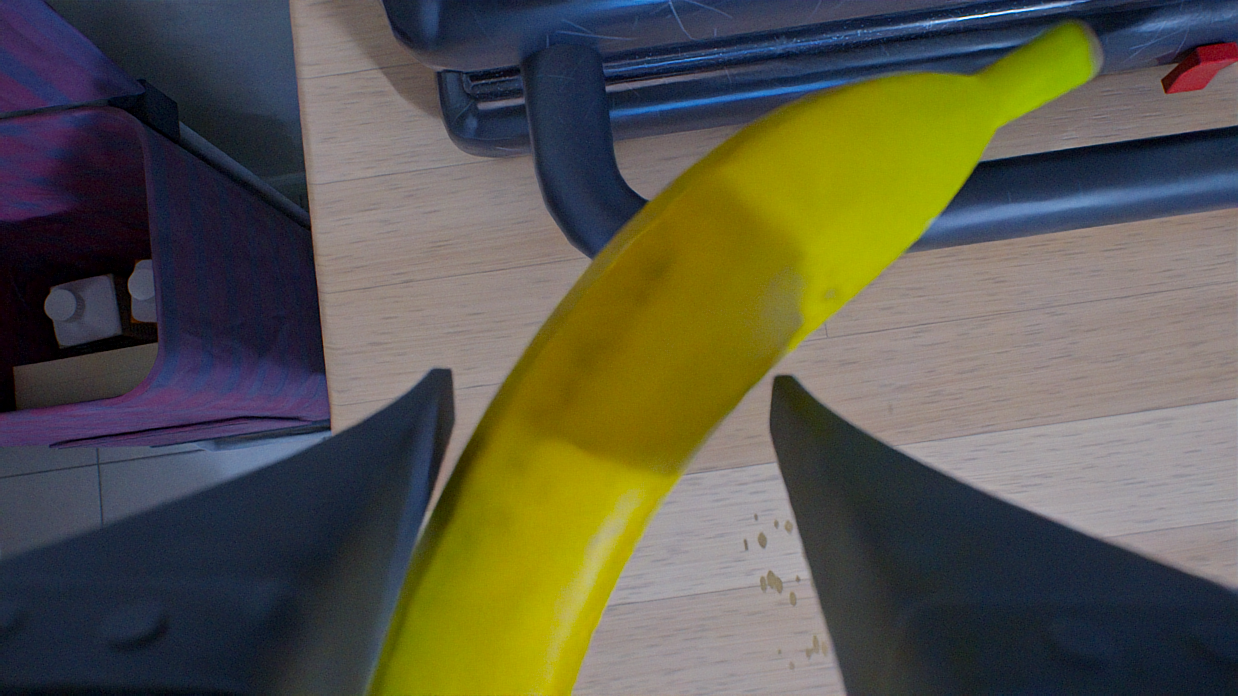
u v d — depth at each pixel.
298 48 0.323
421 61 0.221
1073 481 0.300
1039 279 0.308
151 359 0.841
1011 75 0.129
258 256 0.772
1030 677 0.067
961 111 0.123
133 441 0.900
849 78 0.274
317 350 0.892
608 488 0.116
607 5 0.205
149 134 0.613
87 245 0.908
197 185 0.671
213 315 0.668
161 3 0.743
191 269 0.642
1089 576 0.079
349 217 0.315
